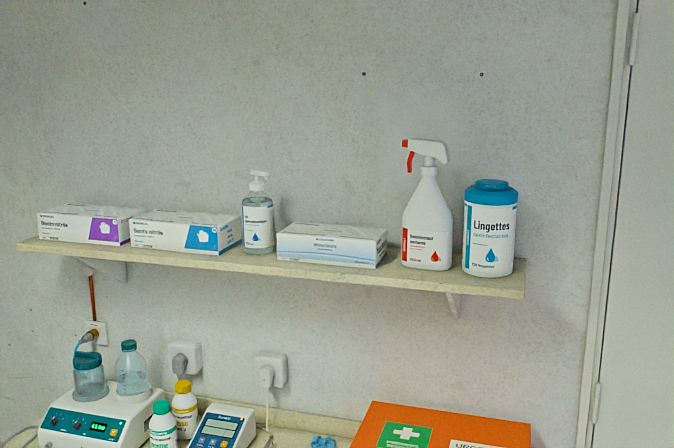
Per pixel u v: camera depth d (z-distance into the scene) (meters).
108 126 1.703
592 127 1.367
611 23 1.311
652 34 1.295
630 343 1.450
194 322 1.770
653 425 1.478
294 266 1.417
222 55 1.566
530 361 1.526
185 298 1.760
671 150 1.334
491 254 1.323
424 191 1.360
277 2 1.497
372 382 1.658
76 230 1.595
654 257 1.393
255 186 1.477
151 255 1.499
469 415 1.558
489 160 1.444
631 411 1.485
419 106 1.459
